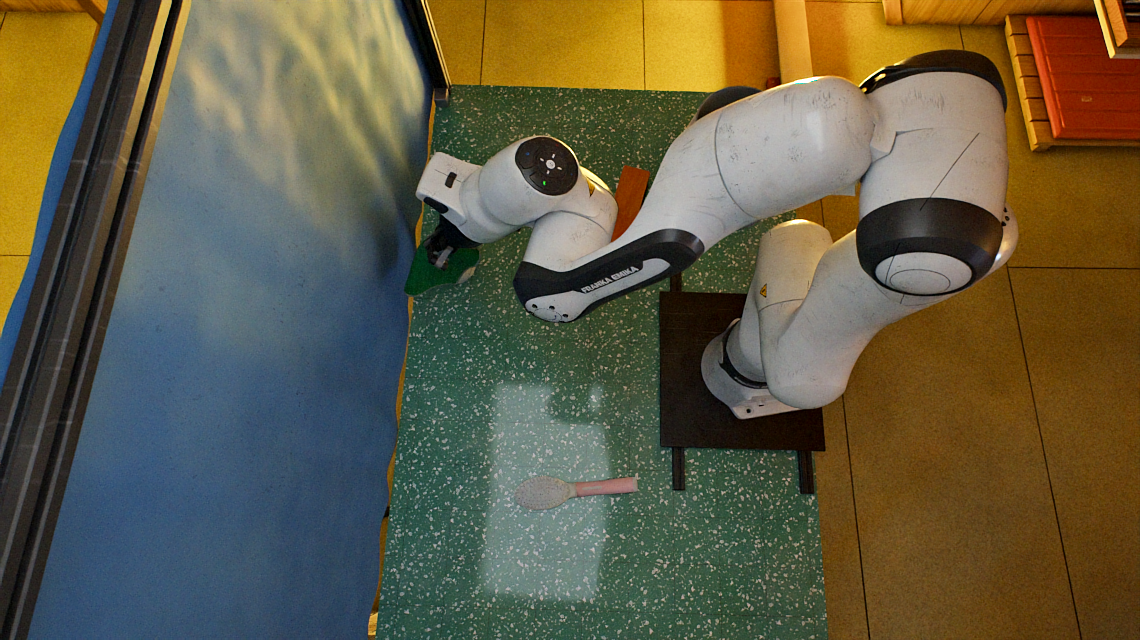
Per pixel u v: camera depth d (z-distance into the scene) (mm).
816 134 494
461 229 796
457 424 1156
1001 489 1900
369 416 996
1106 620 1797
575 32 2372
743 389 1060
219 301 592
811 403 790
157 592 509
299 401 753
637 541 1100
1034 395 1984
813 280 731
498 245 1260
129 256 473
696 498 1122
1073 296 2082
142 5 449
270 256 680
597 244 743
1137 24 1853
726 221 590
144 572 496
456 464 1135
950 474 1911
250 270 648
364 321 968
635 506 1117
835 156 497
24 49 2328
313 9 769
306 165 767
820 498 1888
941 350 2024
